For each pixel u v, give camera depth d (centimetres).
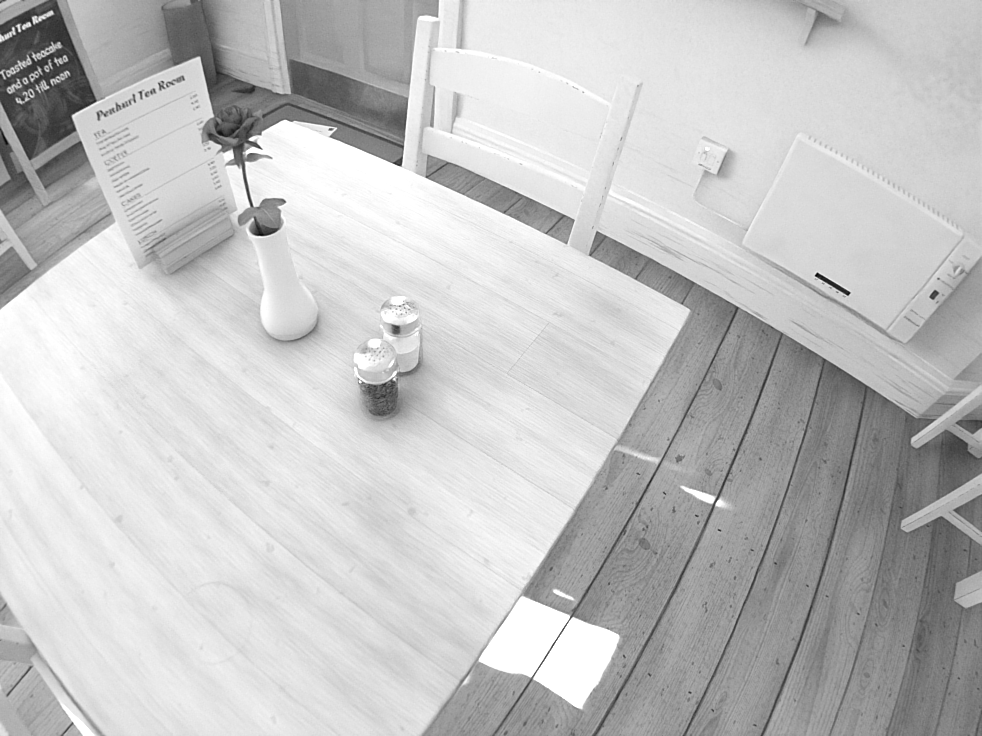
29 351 50.0
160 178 52.0
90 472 43.2
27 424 45.0
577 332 58.1
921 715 97.5
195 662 35.6
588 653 107.0
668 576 118.2
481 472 47.6
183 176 54.4
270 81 229.8
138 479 43.6
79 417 46.3
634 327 59.3
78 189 183.5
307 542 42.4
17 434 44.2
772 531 127.2
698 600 115.1
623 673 104.9
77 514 40.8
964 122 93.6
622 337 58.3
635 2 125.8
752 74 121.7
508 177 85.6
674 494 130.6
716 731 97.8
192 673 35.1
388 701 35.9
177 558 40.1
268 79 229.5
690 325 165.0
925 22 84.9
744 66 121.5
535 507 46.1
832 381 157.8
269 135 76.8
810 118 120.0
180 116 49.4
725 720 99.2
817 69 110.2
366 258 61.9
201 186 57.2
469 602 40.9
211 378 50.5
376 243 63.5
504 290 60.7
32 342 50.8
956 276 110.6
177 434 46.6
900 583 118.8
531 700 100.6
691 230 165.3
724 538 124.5
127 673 34.1
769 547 123.7
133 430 46.3
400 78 192.3
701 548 122.7
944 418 132.7
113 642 35.2
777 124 126.8
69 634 34.8
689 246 168.7
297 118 217.5
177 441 46.2
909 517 126.6
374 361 43.7
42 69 151.7
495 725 97.1
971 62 83.2
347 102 215.7
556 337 57.4
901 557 123.3
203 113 51.4
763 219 141.3
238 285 57.9
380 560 42.2
